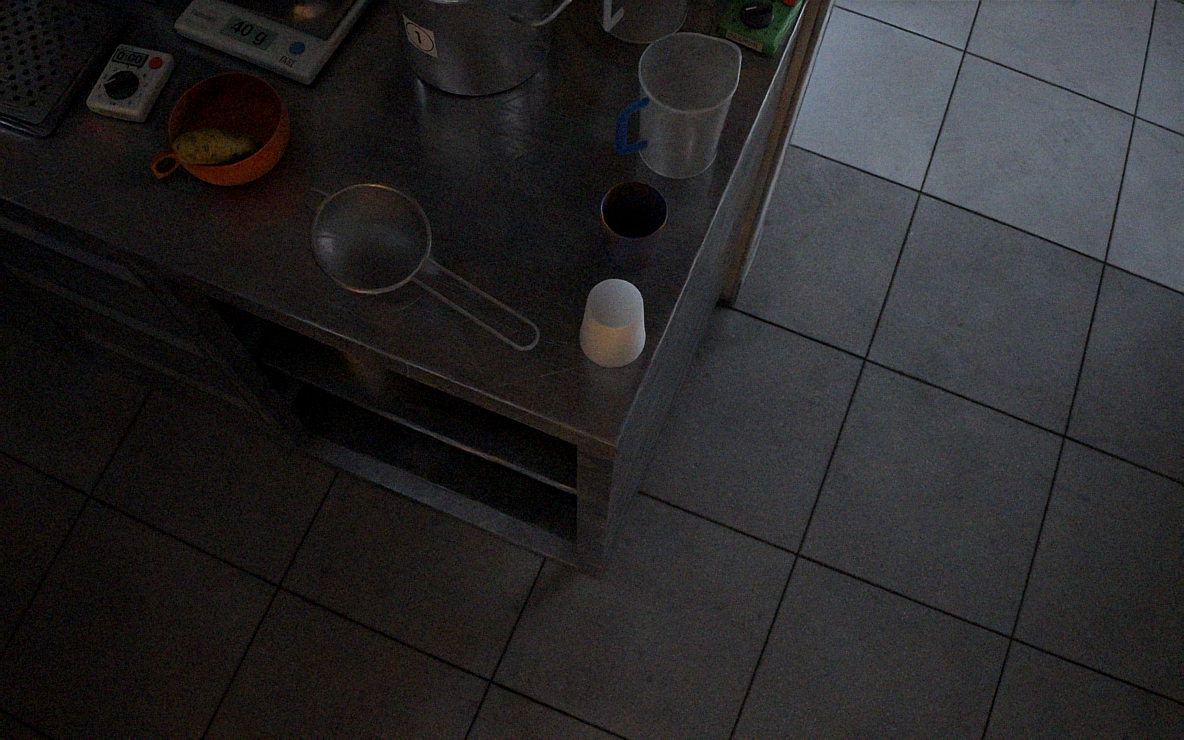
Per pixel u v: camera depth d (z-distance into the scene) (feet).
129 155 3.380
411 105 3.462
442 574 5.651
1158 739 5.336
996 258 6.441
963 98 6.907
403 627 5.538
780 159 5.068
